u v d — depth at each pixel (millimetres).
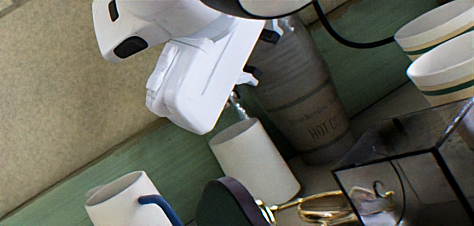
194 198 847
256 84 714
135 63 860
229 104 728
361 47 814
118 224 690
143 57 861
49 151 847
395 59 876
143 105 860
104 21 648
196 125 661
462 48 599
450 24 659
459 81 542
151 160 843
